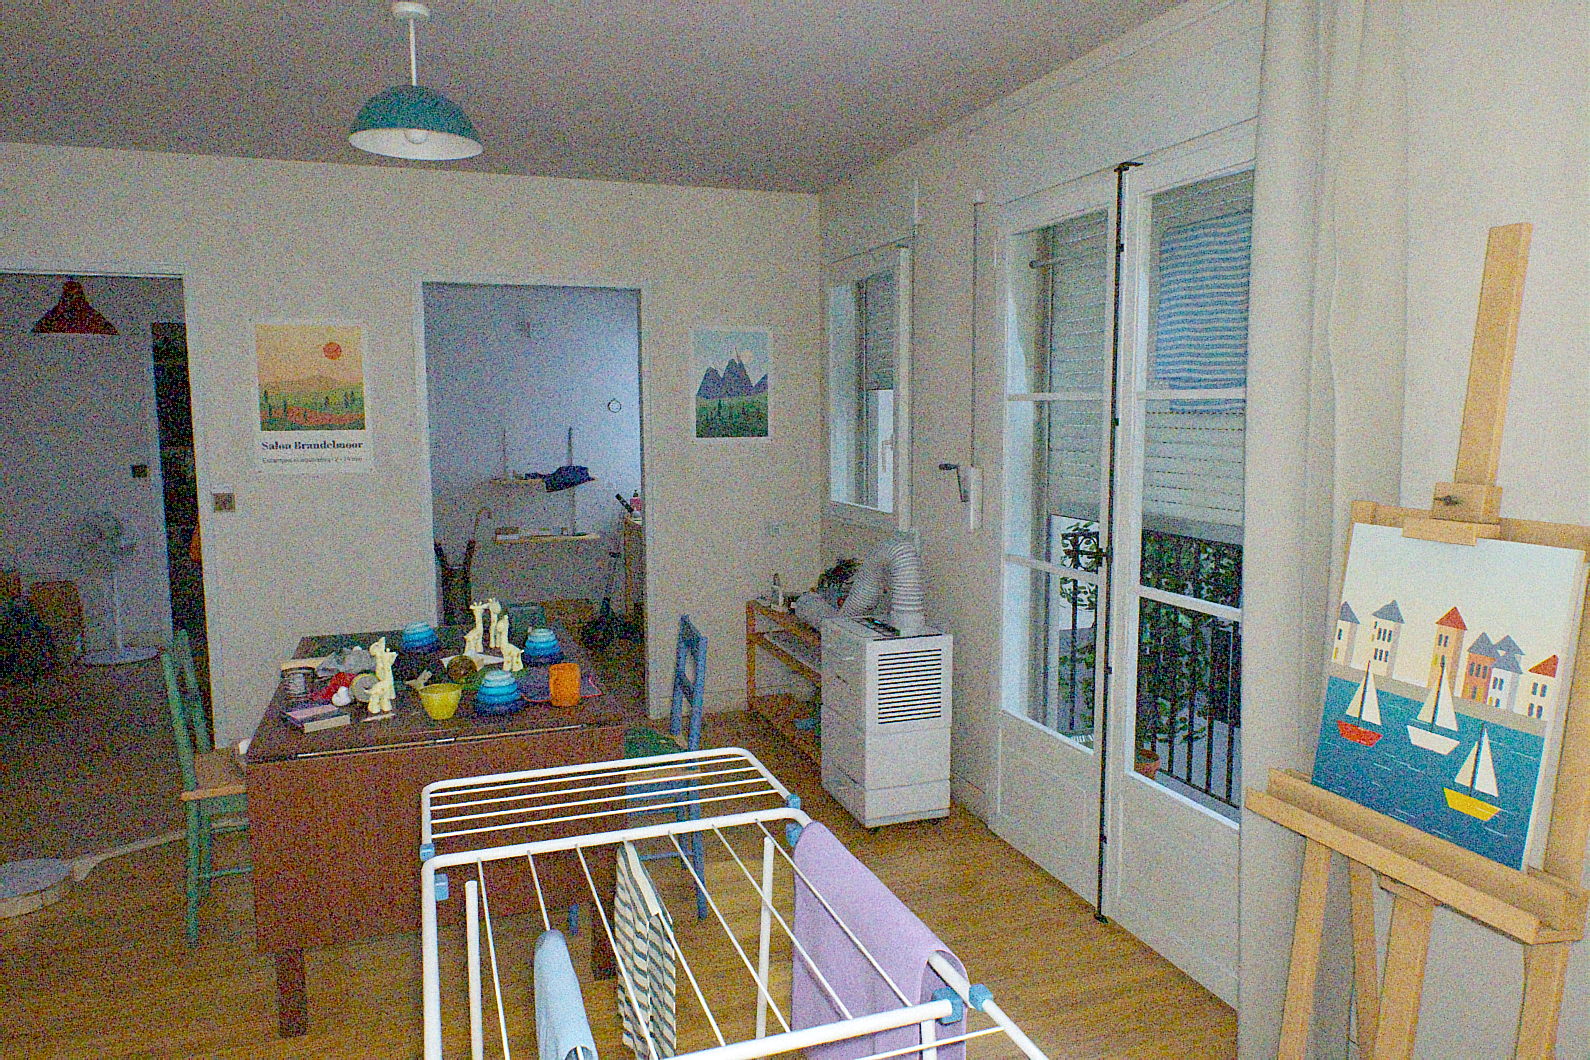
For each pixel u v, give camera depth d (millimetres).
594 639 6527
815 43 2977
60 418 6404
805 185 4902
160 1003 2696
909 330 4247
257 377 4394
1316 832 1875
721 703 5214
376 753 2453
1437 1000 2130
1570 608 1581
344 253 4456
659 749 3142
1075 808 3230
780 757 4551
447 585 7046
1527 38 1878
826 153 4281
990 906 3191
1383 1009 1853
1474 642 1710
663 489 5017
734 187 4938
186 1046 2514
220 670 4453
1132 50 2689
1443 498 1755
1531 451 1903
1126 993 2716
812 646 4792
